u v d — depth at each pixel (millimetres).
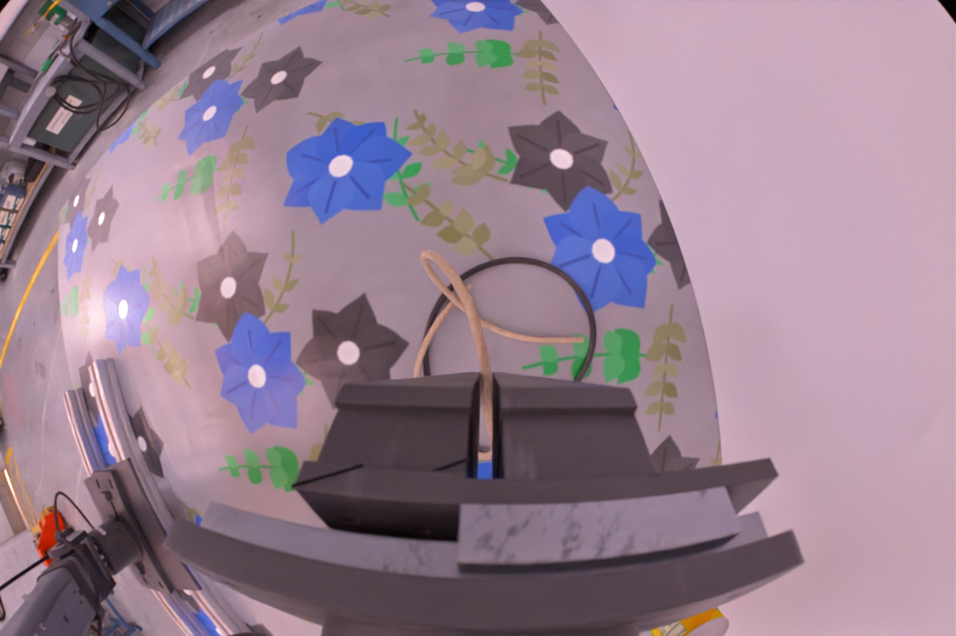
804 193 111
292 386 267
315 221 251
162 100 215
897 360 77
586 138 247
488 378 140
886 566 70
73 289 241
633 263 261
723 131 147
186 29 717
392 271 258
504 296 263
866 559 91
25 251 802
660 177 241
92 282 243
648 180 252
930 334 52
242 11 744
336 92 234
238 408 268
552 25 227
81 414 250
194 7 547
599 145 248
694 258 246
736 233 184
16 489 1039
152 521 245
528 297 263
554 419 56
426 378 87
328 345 264
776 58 73
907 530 60
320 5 212
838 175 82
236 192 243
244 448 273
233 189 242
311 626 302
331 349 264
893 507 76
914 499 60
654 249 260
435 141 245
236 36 777
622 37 171
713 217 201
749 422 231
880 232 70
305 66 227
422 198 251
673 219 251
